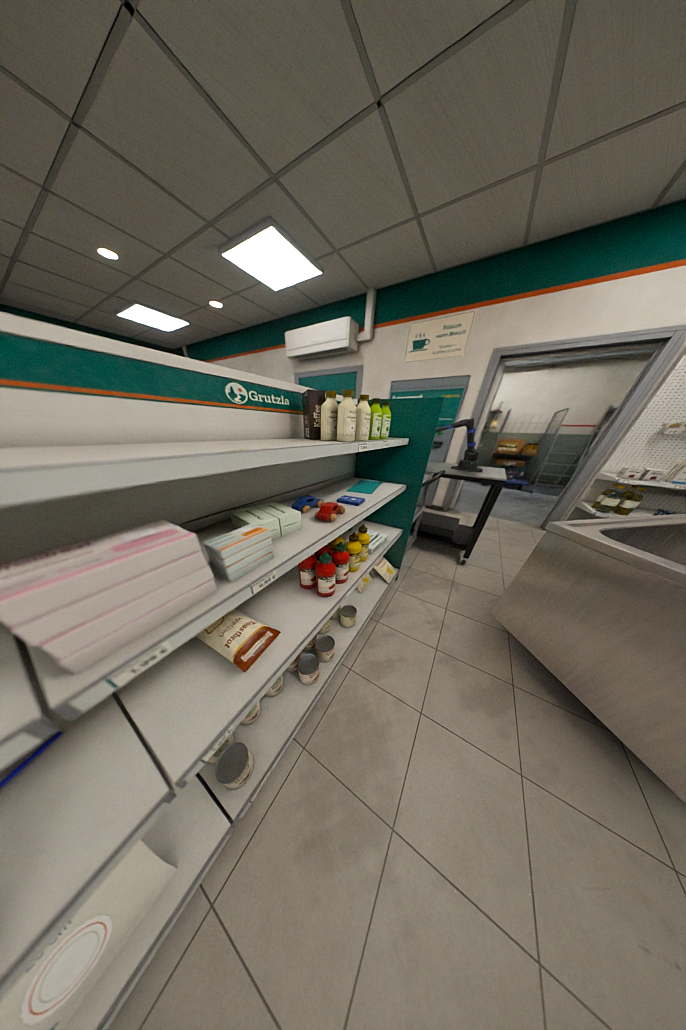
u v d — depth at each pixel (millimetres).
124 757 383
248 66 831
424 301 2006
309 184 1229
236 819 507
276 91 891
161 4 713
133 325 3081
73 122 998
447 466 1680
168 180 1228
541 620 868
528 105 911
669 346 1479
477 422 2208
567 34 745
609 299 1520
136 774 365
